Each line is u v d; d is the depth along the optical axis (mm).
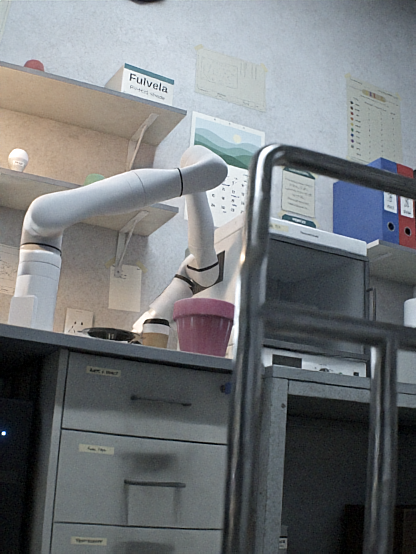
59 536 1197
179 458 1331
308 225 2509
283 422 1414
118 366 1321
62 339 1255
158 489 1298
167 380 1358
